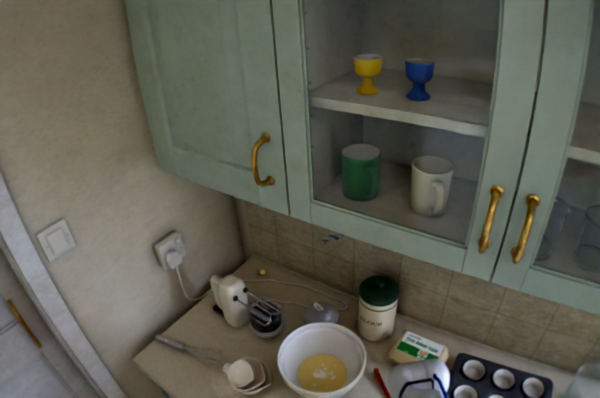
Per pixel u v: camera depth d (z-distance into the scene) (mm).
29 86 688
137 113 953
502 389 837
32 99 702
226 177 826
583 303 465
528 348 902
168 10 700
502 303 898
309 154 663
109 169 921
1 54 614
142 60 821
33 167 741
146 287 1112
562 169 420
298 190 713
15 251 723
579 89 368
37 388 1079
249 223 1378
